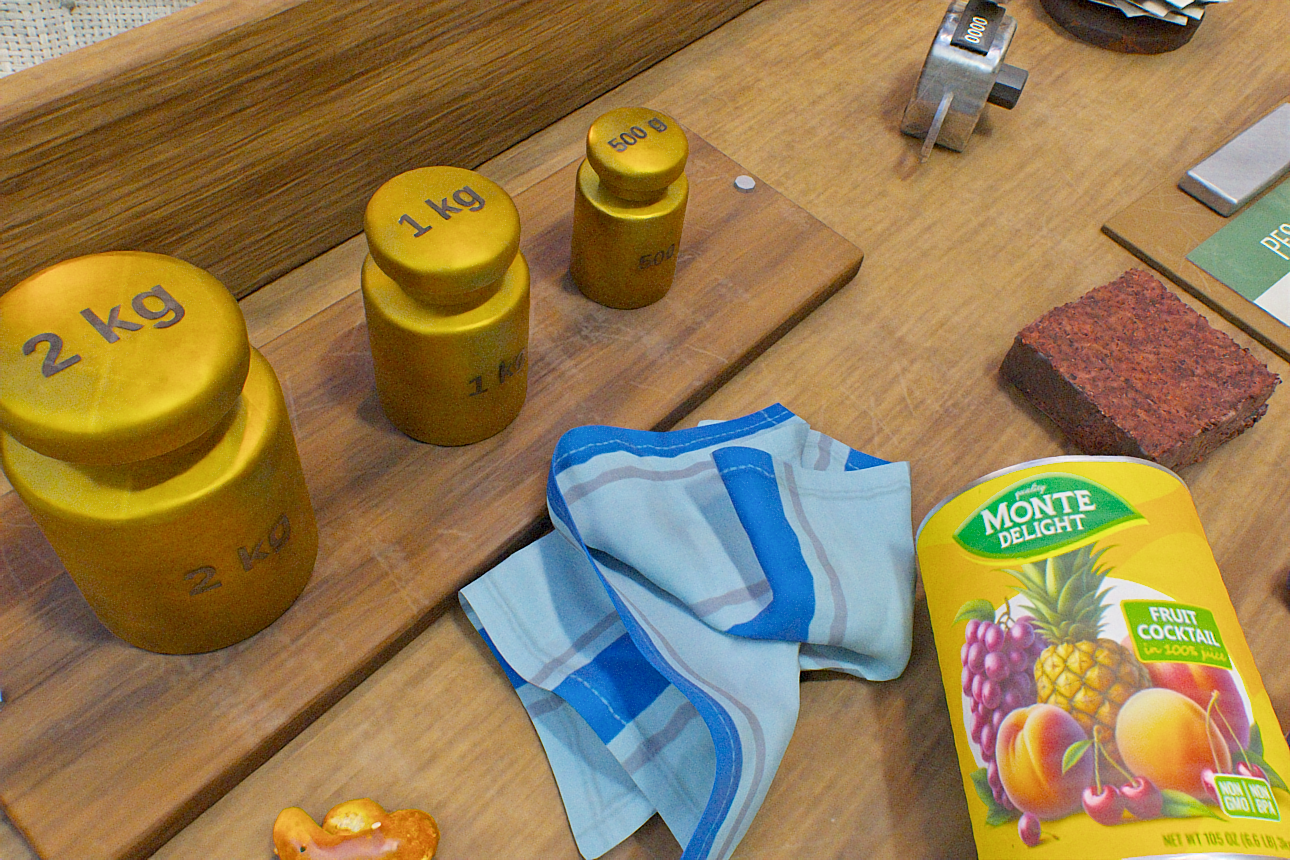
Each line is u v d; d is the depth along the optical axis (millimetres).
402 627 309
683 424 378
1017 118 501
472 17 388
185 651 294
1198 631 266
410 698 311
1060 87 518
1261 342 433
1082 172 484
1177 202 472
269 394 266
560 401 361
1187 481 389
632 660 299
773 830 301
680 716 294
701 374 374
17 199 302
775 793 307
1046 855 249
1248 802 242
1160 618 266
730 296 397
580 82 458
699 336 384
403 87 383
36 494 244
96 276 245
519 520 332
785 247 416
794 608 300
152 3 522
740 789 265
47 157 301
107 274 246
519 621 315
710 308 393
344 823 283
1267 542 378
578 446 337
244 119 341
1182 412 376
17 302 239
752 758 269
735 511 336
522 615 317
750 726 273
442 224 295
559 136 459
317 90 355
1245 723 255
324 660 300
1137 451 368
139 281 246
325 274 400
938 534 309
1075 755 253
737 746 265
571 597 325
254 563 278
